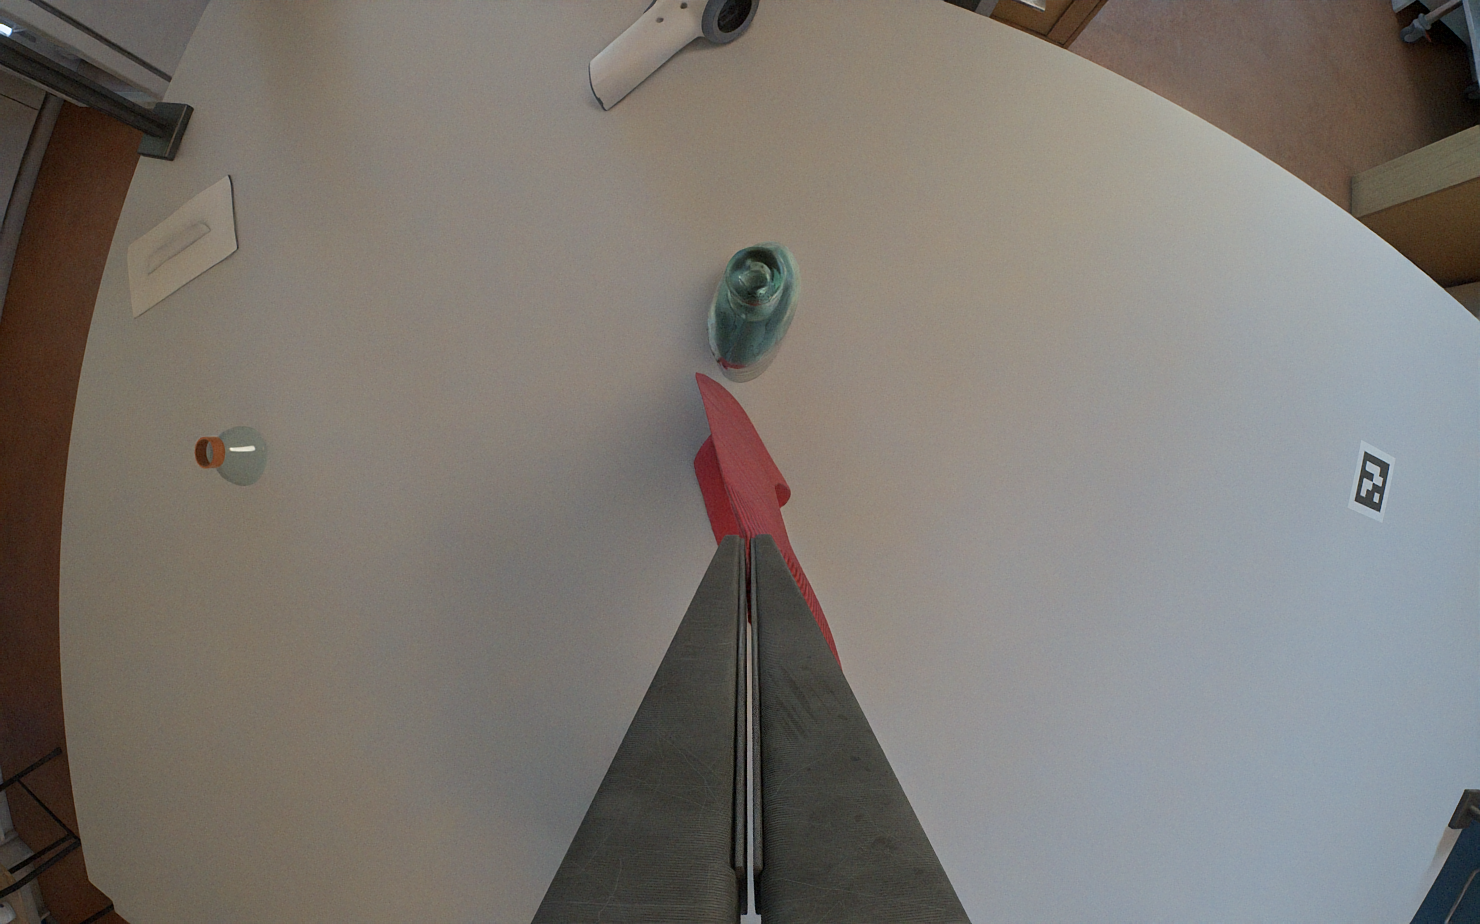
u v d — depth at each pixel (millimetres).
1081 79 406
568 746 427
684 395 418
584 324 419
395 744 430
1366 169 1095
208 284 425
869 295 414
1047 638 417
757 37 411
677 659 102
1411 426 404
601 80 379
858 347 415
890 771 80
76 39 670
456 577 425
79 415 432
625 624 423
